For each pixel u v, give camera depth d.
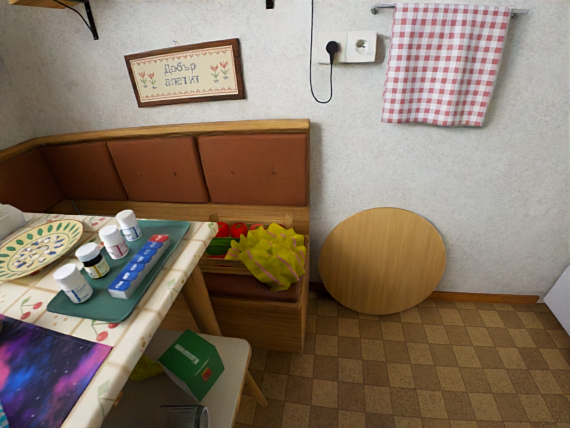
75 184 1.108
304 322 1.031
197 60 0.793
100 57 0.838
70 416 0.249
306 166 0.876
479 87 0.659
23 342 0.326
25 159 0.983
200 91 0.850
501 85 0.683
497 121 0.741
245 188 0.963
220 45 0.754
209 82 0.828
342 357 1.012
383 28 0.668
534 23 0.576
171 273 0.445
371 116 0.812
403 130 0.817
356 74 0.750
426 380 0.901
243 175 0.933
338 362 0.996
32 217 0.655
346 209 1.027
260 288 0.786
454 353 0.976
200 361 0.494
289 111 0.850
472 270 1.086
